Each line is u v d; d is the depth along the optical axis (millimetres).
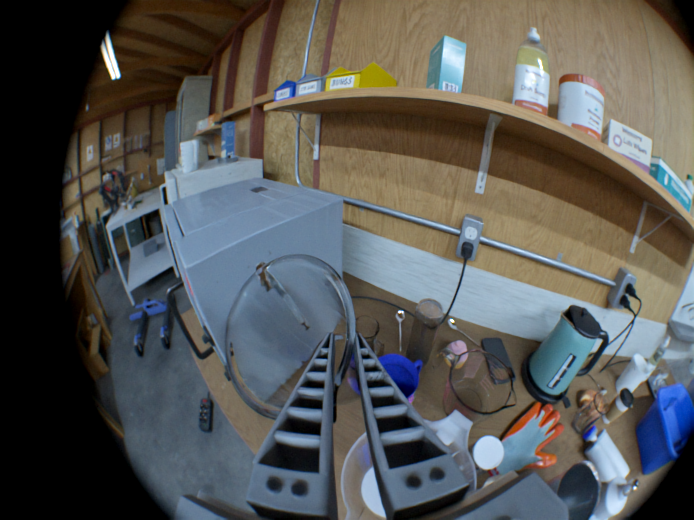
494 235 532
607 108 281
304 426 50
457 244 584
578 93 230
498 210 509
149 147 1225
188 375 658
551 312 499
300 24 640
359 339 129
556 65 320
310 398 63
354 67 542
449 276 610
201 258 156
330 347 105
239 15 666
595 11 167
